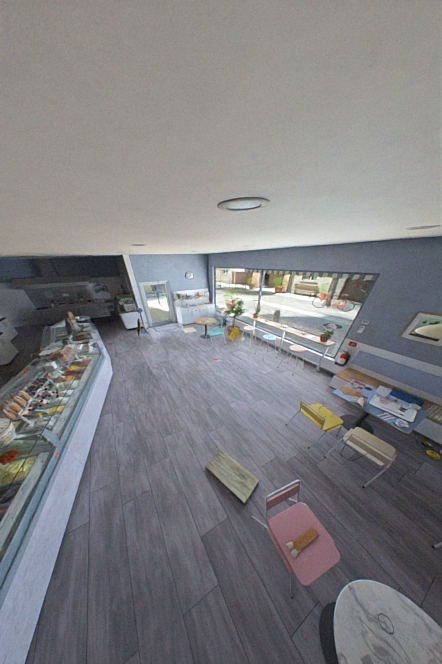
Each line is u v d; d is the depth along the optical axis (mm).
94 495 1966
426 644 879
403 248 2384
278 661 1135
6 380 3953
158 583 1420
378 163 386
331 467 2168
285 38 161
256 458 2287
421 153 352
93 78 192
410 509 1795
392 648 872
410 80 203
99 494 1973
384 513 1772
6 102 217
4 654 1032
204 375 3946
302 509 1530
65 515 1719
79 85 199
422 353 2564
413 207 761
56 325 4912
